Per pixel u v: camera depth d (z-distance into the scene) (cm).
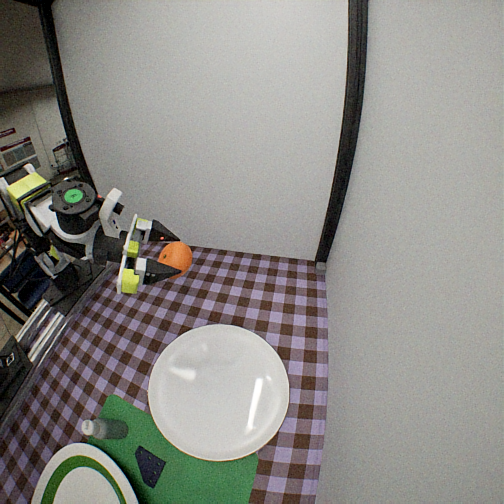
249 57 24.5
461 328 6.6
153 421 22.0
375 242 21.8
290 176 40.1
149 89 30.4
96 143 41.4
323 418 23.3
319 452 18.5
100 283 47.7
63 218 14.5
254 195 45.3
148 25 19.2
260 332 38.2
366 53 17.8
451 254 8.7
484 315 5.1
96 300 43.1
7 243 74.2
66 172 225.8
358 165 29.1
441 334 8.2
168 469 15.4
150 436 19.6
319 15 16.2
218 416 24.0
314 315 40.9
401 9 6.5
